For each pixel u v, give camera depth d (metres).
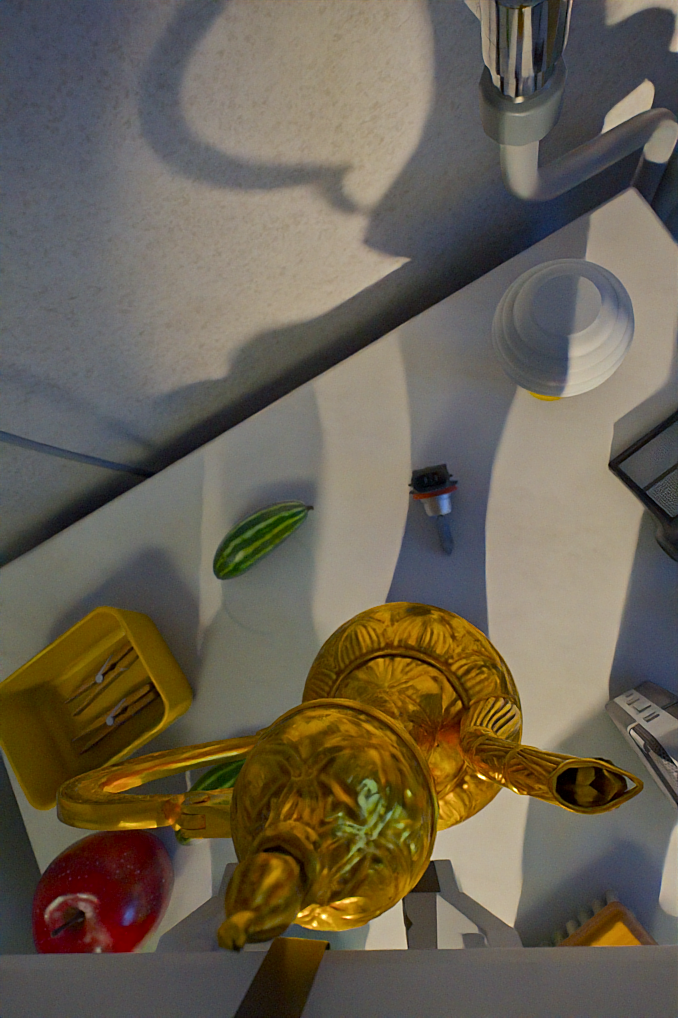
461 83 0.345
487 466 0.429
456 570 0.424
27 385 0.402
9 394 0.402
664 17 0.372
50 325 0.364
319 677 0.320
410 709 0.266
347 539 0.446
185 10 0.245
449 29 0.310
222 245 0.371
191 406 0.524
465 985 0.133
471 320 0.447
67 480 0.538
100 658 0.476
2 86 0.239
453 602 0.422
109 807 0.196
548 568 0.410
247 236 0.374
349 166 0.362
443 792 0.287
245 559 0.434
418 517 0.436
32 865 0.525
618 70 0.396
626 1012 0.126
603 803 0.180
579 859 0.381
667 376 0.409
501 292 0.444
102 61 0.248
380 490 0.445
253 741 0.282
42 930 0.371
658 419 0.406
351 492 0.450
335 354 0.560
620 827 0.378
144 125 0.280
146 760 0.259
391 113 0.341
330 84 0.306
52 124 0.261
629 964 0.137
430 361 0.450
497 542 0.420
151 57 0.255
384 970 0.138
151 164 0.300
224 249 0.375
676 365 0.408
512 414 0.430
